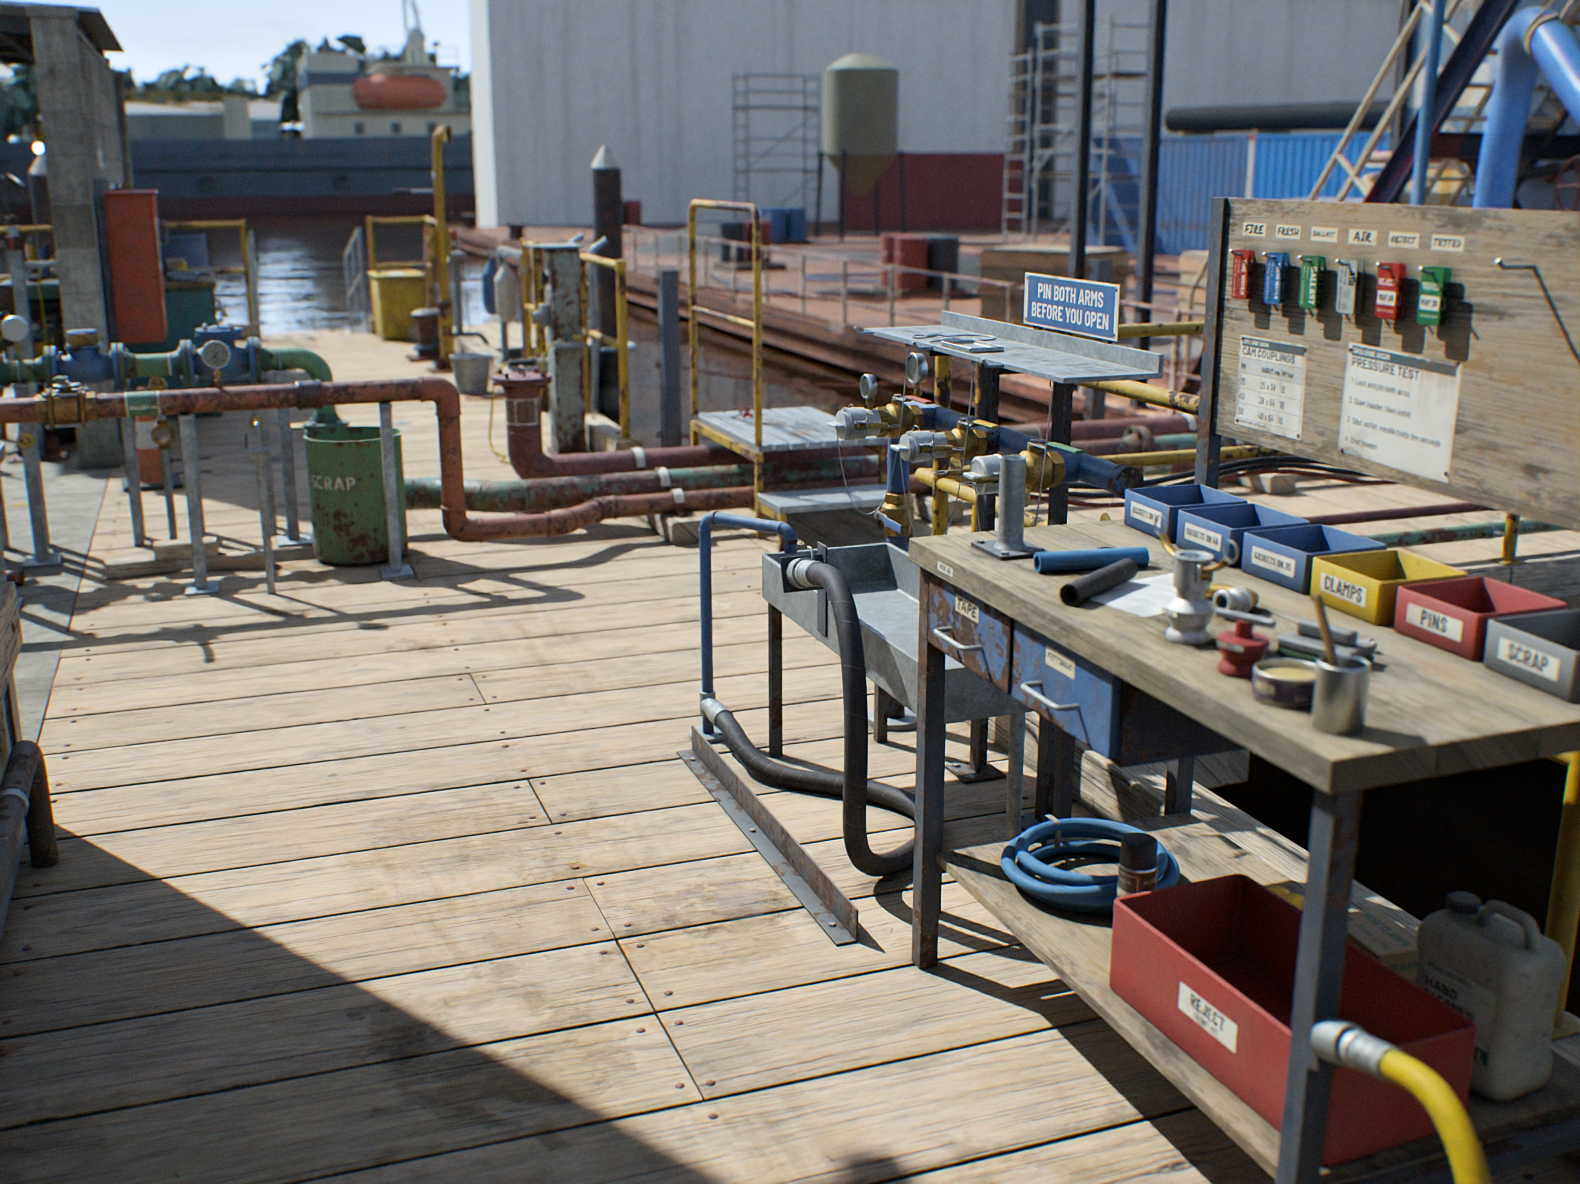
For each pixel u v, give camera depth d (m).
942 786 3.313
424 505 6.826
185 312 9.838
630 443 8.278
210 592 5.909
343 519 6.247
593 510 6.544
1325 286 2.729
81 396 5.597
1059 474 3.376
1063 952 2.708
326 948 3.245
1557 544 6.653
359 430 6.530
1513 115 10.388
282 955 3.216
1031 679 2.588
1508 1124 2.214
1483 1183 1.719
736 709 4.666
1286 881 2.971
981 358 3.508
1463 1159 1.731
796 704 4.711
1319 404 2.775
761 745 4.376
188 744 4.386
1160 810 3.613
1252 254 2.892
